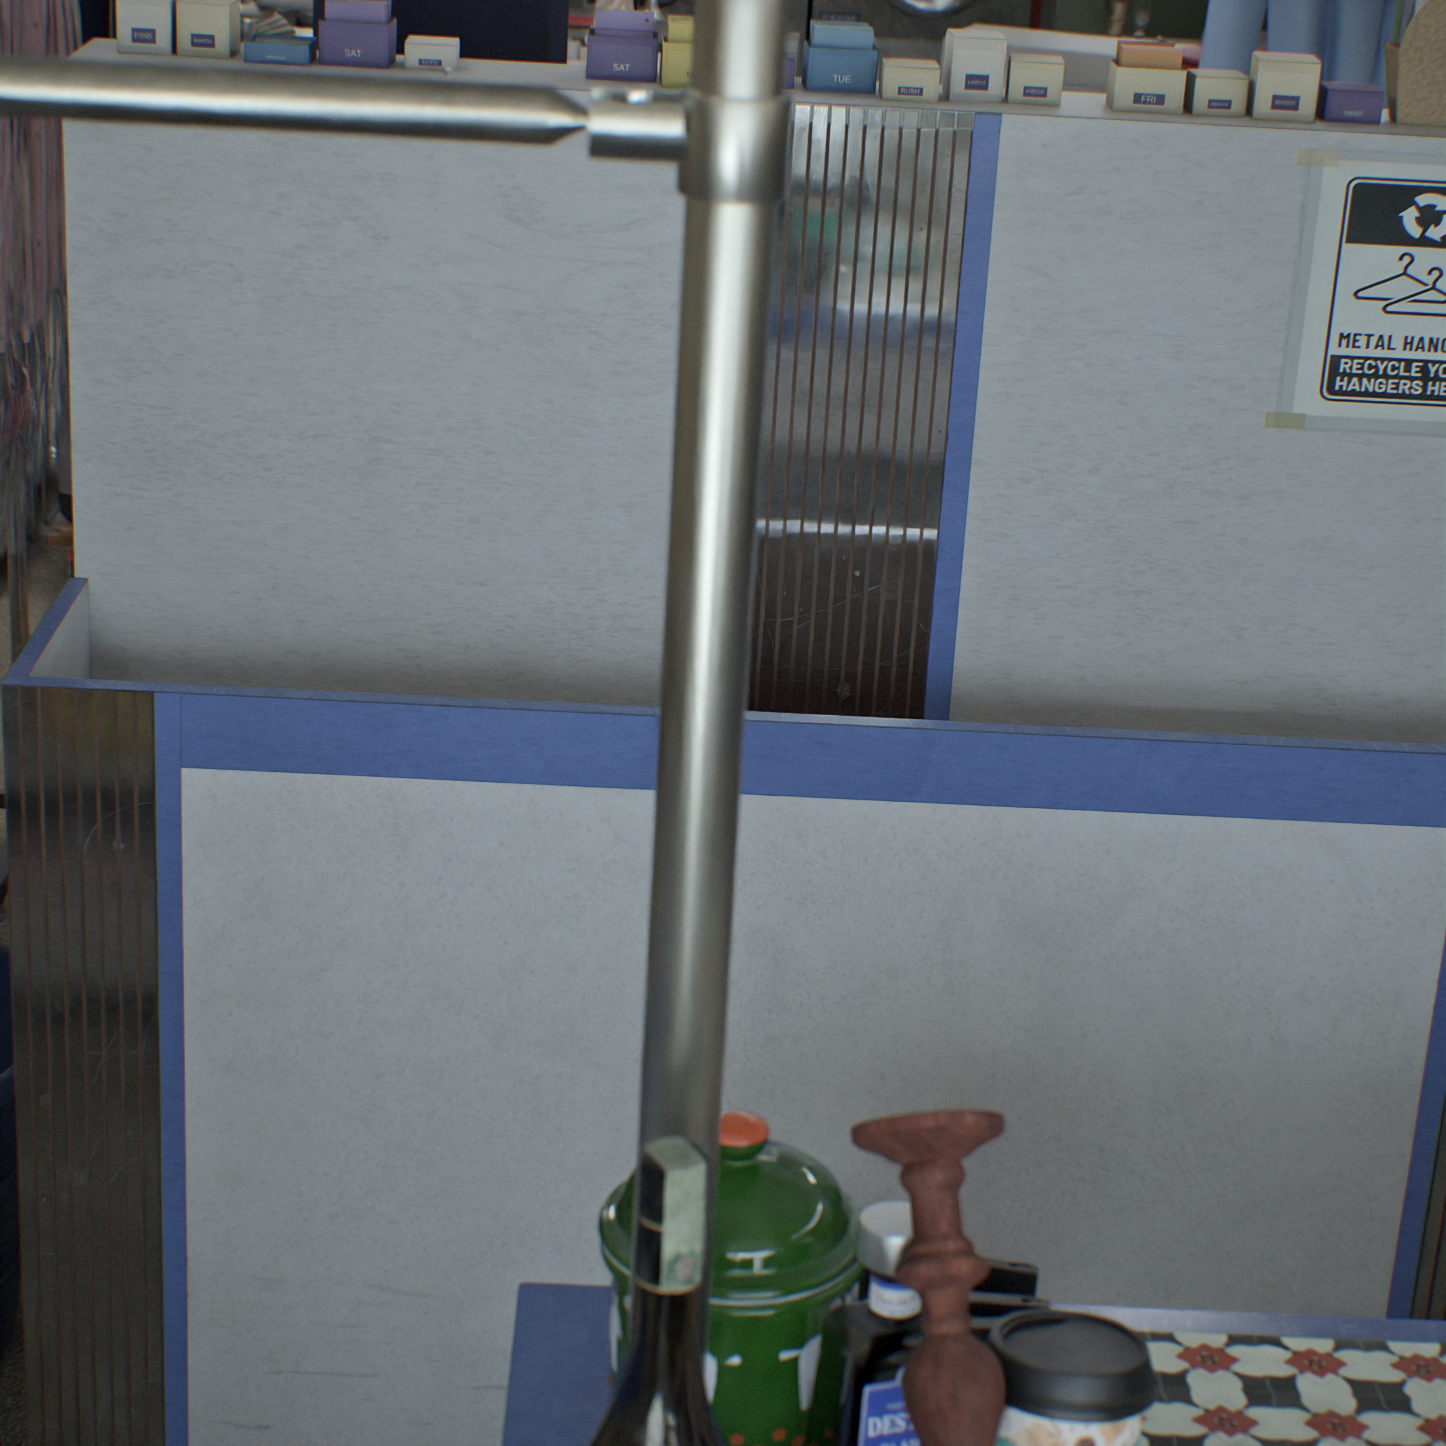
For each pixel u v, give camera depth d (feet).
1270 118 9.295
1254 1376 5.475
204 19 9.236
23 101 3.857
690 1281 4.183
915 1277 4.619
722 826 4.225
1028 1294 5.393
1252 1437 5.289
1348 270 9.318
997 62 9.275
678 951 4.283
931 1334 4.624
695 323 3.964
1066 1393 4.604
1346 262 9.308
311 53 9.269
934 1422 4.547
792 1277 4.917
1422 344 9.406
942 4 35.067
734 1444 5.004
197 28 9.246
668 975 4.302
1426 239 9.285
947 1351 4.572
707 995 4.315
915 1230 4.676
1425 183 9.222
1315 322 9.376
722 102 3.834
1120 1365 4.667
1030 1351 4.695
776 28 3.832
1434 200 9.241
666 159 3.902
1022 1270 5.379
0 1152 10.031
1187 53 24.759
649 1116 4.401
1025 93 9.311
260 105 3.860
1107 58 26.208
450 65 9.288
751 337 3.970
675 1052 4.341
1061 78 9.291
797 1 35.182
